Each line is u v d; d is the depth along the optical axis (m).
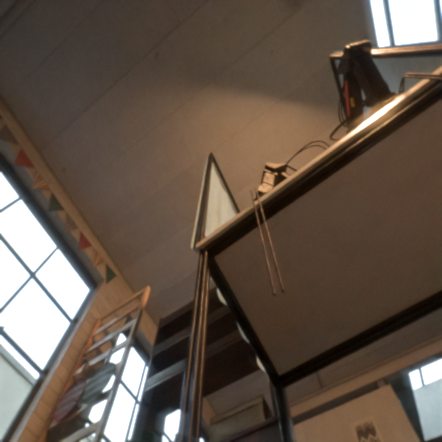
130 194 2.541
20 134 2.273
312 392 3.602
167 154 2.402
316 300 0.901
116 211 2.605
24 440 1.528
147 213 2.615
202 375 0.496
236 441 1.040
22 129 2.312
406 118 0.656
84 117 2.281
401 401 3.680
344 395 3.384
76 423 1.845
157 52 2.103
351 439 3.017
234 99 2.234
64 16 2.012
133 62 2.129
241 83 2.189
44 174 2.365
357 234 0.808
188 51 2.102
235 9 2.001
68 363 1.946
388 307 0.913
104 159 2.416
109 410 1.426
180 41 2.076
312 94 2.222
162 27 2.042
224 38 2.070
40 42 2.074
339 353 0.951
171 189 2.525
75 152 2.391
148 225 2.663
